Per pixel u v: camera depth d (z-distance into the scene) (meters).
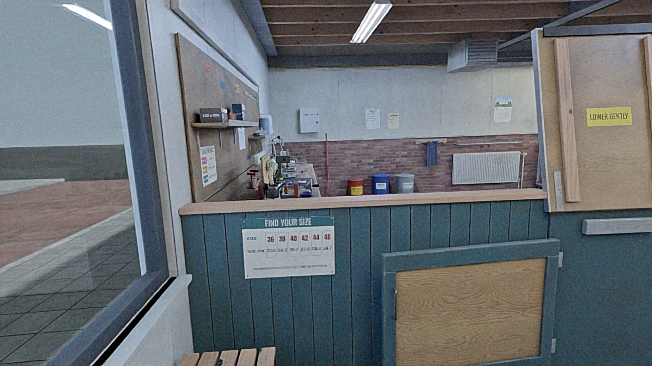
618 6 4.491
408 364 1.627
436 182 6.619
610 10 4.493
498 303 1.657
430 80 6.420
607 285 1.752
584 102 1.672
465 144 6.343
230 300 1.647
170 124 1.495
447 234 1.662
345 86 6.334
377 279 1.678
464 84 6.476
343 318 1.702
